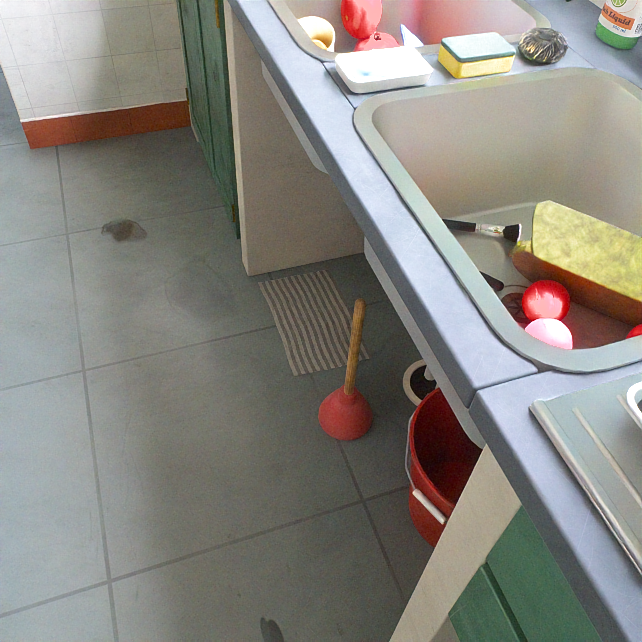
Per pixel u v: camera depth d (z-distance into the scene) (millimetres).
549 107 929
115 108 2212
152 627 1198
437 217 671
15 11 1894
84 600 1225
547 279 879
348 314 1757
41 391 1543
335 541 1326
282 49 923
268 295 1792
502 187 1015
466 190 992
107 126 2250
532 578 559
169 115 2299
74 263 1846
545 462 484
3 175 2111
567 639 525
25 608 1211
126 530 1321
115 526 1326
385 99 832
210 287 1806
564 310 839
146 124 2295
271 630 1204
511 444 494
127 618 1207
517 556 578
